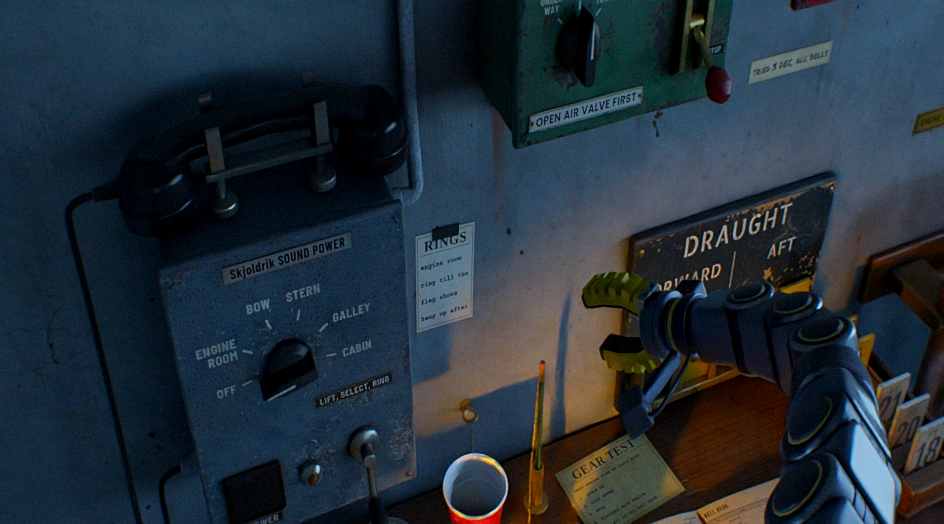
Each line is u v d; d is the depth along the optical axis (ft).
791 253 4.055
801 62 3.603
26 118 2.479
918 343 4.965
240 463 2.835
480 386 3.697
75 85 2.492
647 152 3.486
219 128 2.454
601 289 2.736
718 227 3.773
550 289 3.608
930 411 4.442
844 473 1.529
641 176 3.531
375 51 2.818
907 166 4.201
